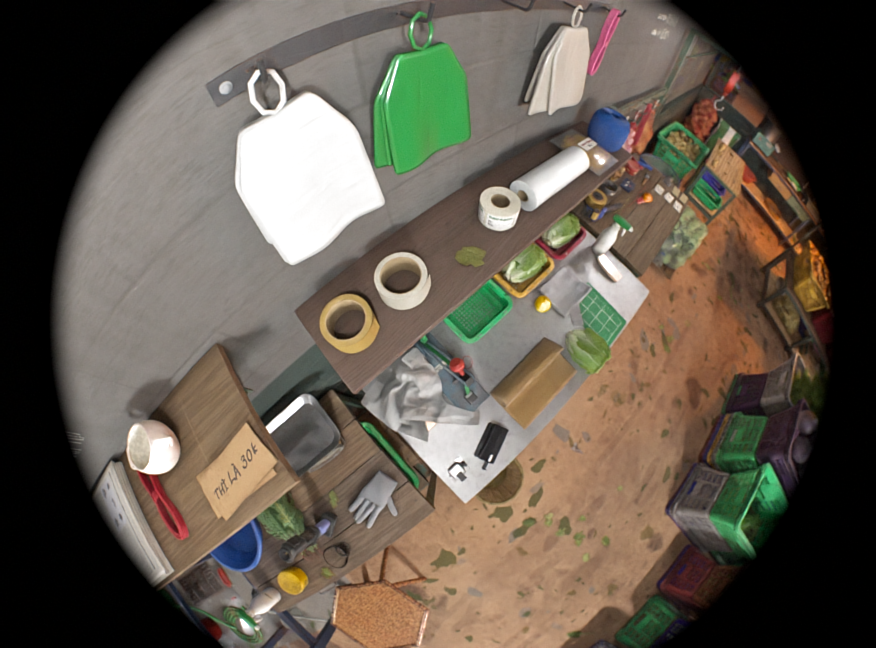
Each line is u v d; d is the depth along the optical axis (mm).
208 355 439
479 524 1495
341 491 888
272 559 772
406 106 330
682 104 1954
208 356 439
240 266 391
